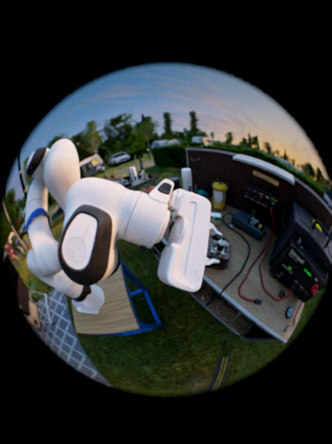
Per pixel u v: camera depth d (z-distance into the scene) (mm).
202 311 799
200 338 600
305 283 104
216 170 573
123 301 401
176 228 206
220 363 310
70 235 101
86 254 105
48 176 108
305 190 162
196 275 182
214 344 516
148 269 1216
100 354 397
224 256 336
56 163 108
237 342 452
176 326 730
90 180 141
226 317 510
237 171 465
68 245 98
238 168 449
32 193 130
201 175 691
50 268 154
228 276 339
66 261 93
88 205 126
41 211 170
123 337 637
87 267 101
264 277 288
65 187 159
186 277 175
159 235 177
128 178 1361
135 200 155
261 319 178
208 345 524
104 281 478
